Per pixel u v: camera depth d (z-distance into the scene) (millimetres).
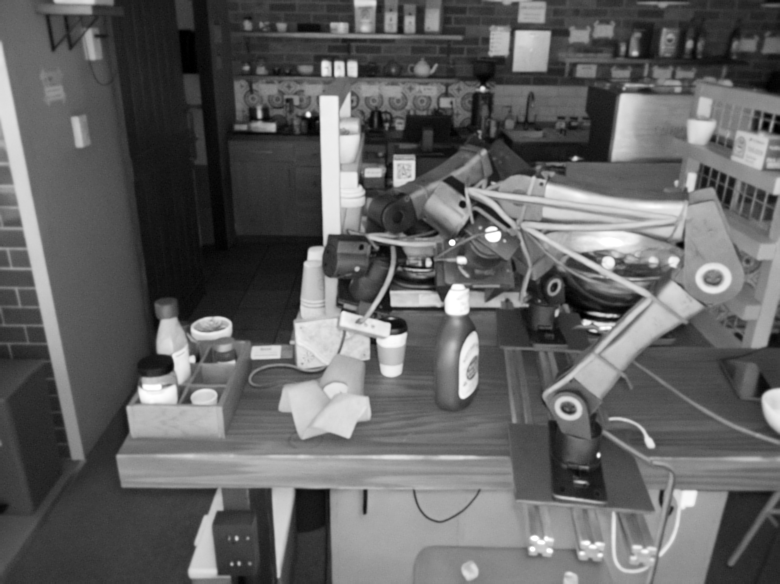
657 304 808
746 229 1633
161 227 3419
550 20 5102
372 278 1104
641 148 3247
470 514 1820
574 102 5343
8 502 2324
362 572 1897
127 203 3077
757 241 1542
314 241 5243
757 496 2513
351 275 1068
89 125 2669
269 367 1281
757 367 1303
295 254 5045
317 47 5155
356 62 5053
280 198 5032
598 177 3222
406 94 5297
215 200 4942
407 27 4964
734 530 2340
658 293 806
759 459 1043
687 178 1912
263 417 1128
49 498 2438
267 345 1379
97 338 2765
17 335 2436
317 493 2232
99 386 2790
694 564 1902
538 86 5291
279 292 4331
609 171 3211
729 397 1214
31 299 2381
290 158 4915
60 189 2434
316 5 5040
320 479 1047
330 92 1457
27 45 2198
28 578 2088
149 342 3388
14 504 2328
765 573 2157
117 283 2969
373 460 1034
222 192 4919
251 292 4324
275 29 5102
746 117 3196
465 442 1070
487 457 1035
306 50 5163
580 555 834
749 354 1372
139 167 3084
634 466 961
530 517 866
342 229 1584
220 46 4803
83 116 2551
